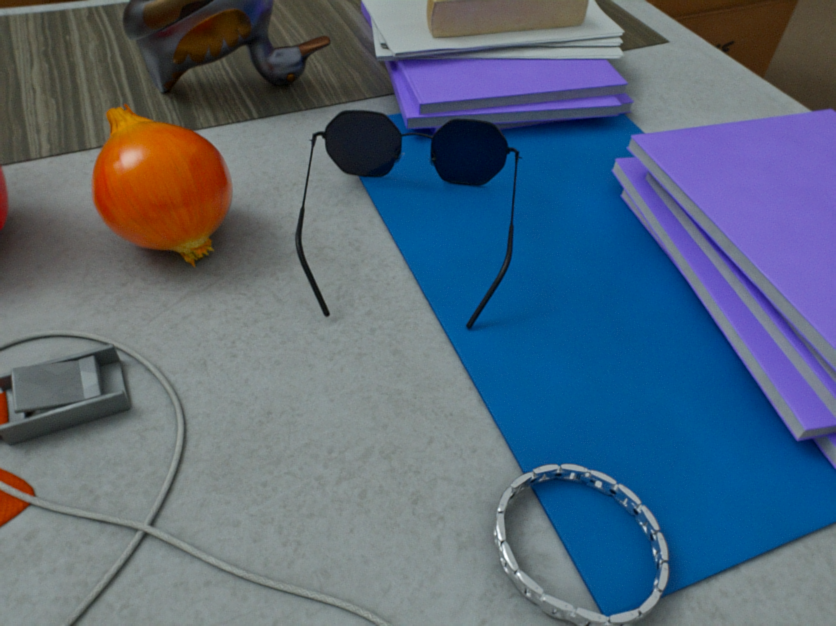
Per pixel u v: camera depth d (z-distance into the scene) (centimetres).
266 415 35.0
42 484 31.8
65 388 33.7
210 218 39.9
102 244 42.9
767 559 31.2
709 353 39.1
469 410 35.9
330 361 37.6
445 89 52.1
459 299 41.0
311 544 30.5
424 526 31.4
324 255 43.4
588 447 34.4
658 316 40.9
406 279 42.3
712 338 39.9
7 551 29.6
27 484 31.7
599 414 35.8
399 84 54.1
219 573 29.5
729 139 46.0
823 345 34.1
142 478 32.3
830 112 49.8
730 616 29.4
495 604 29.2
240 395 35.7
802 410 34.0
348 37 63.3
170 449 33.4
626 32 67.2
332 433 34.5
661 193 45.3
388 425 35.0
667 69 62.7
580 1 57.2
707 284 39.9
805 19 251.8
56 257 41.9
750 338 37.2
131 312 39.2
